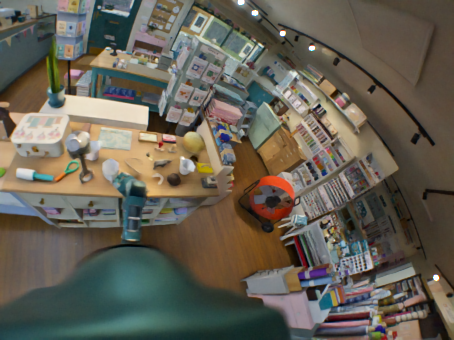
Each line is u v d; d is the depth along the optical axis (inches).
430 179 31.55
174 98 50.01
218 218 76.68
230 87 154.33
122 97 73.49
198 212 72.40
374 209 153.59
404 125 37.82
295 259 89.39
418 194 50.05
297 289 41.76
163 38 105.67
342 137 88.15
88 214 33.30
